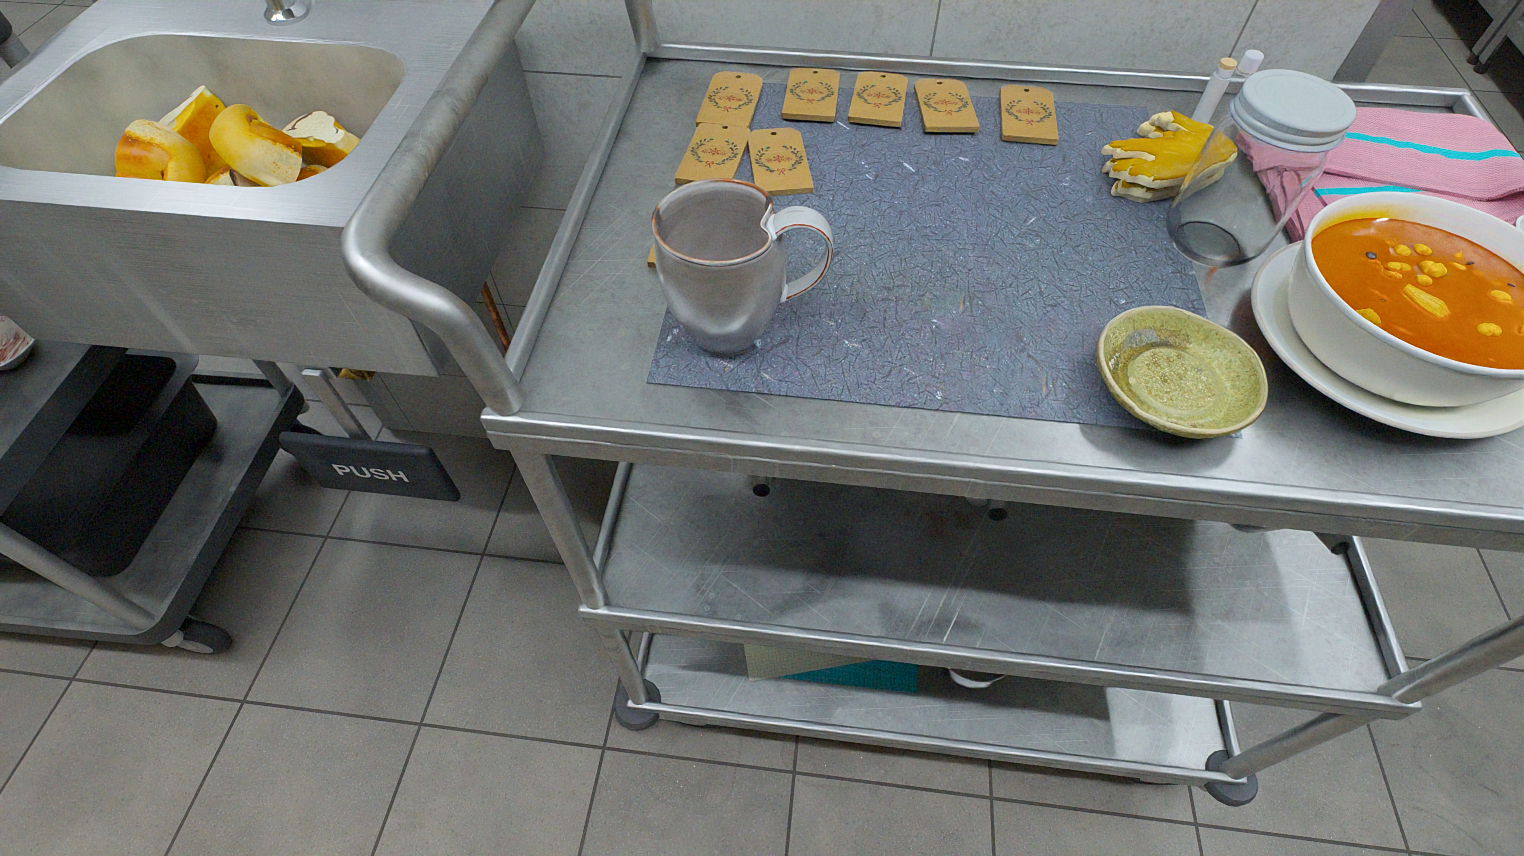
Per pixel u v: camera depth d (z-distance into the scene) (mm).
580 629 1336
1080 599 805
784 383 551
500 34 573
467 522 1459
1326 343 520
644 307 597
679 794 1183
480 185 822
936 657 764
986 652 757
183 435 1293
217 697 1270
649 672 1092
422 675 1290
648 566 829
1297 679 756
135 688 1279
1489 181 642
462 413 1508
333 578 1393
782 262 506
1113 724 1049
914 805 1173
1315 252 552
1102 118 740
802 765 1206
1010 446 520
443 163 743
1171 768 1001
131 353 1282
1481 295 526
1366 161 661
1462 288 530
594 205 669
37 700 1268
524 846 1142
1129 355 550
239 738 1233
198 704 1264
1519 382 473
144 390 1347
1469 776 1194
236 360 1696
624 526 857
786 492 882
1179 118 688
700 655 1106
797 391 547
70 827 1159
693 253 560
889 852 1136
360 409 1616
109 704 1264
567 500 633
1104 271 617
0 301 761
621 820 1162
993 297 600
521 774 1200
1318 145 520
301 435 882
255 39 798
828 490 883
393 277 435
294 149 778
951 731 1044
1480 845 1139
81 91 780
